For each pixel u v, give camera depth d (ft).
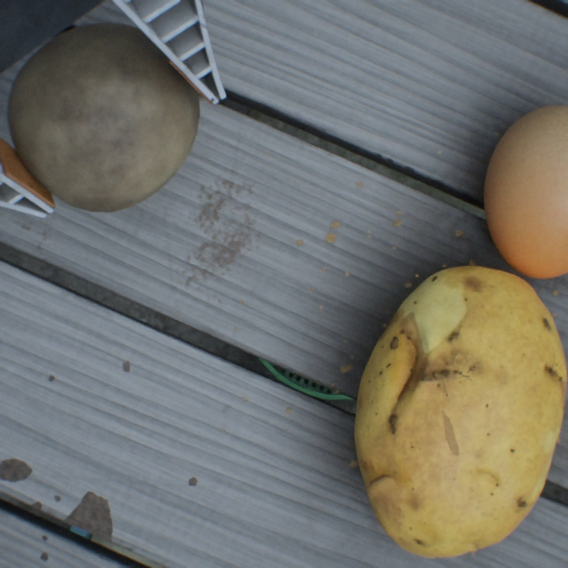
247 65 1.391
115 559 1.381
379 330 1.381
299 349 1.380
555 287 1.384
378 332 1.381
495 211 1.289
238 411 1.377
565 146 1.244
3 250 3.751
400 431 1.203
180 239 1.384
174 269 1.382
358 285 1.383
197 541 1.371
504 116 1.391
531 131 1.264
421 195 1.387
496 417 1.192
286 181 1.387
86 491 1.373
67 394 1.377
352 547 1.372
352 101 1.390
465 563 1.372
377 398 1.235
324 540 1.372
